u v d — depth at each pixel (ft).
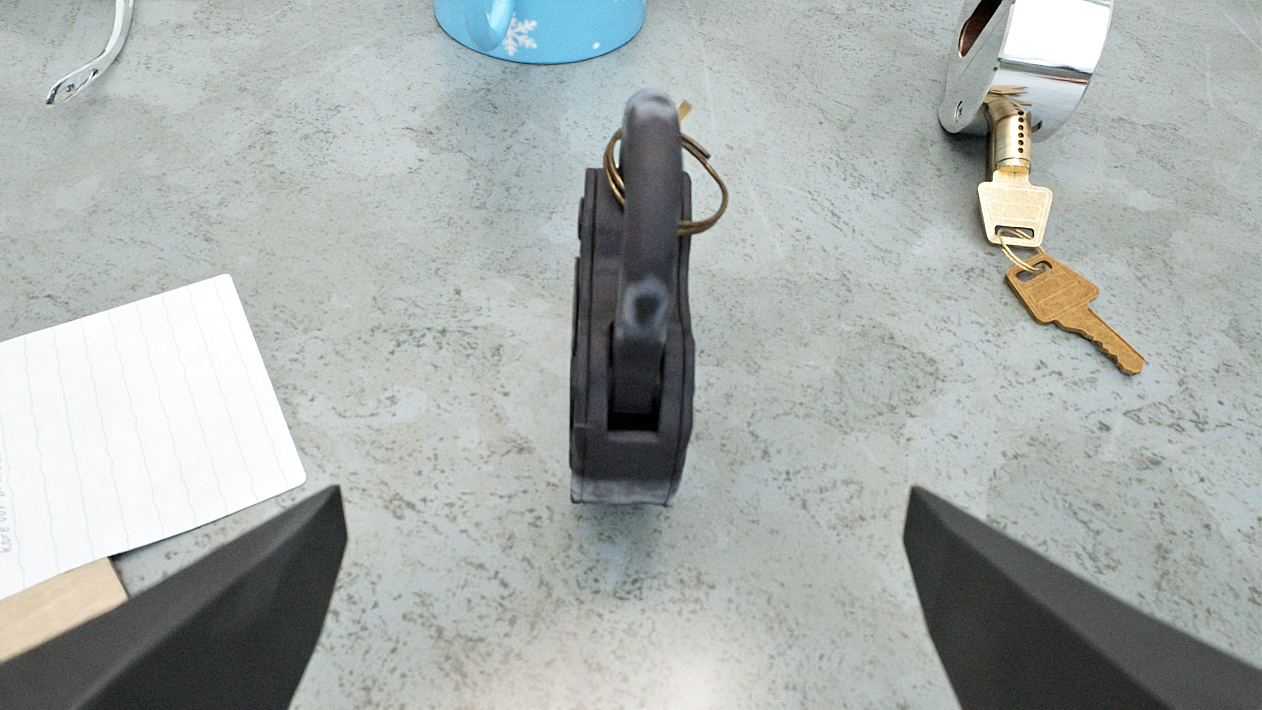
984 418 0.791
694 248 0.913
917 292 0.892
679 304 0.580
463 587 0.653
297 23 1.148
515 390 0.776
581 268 0.587
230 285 0.833
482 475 0.717
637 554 0.680
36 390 0.729
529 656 0.622
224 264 0.853
